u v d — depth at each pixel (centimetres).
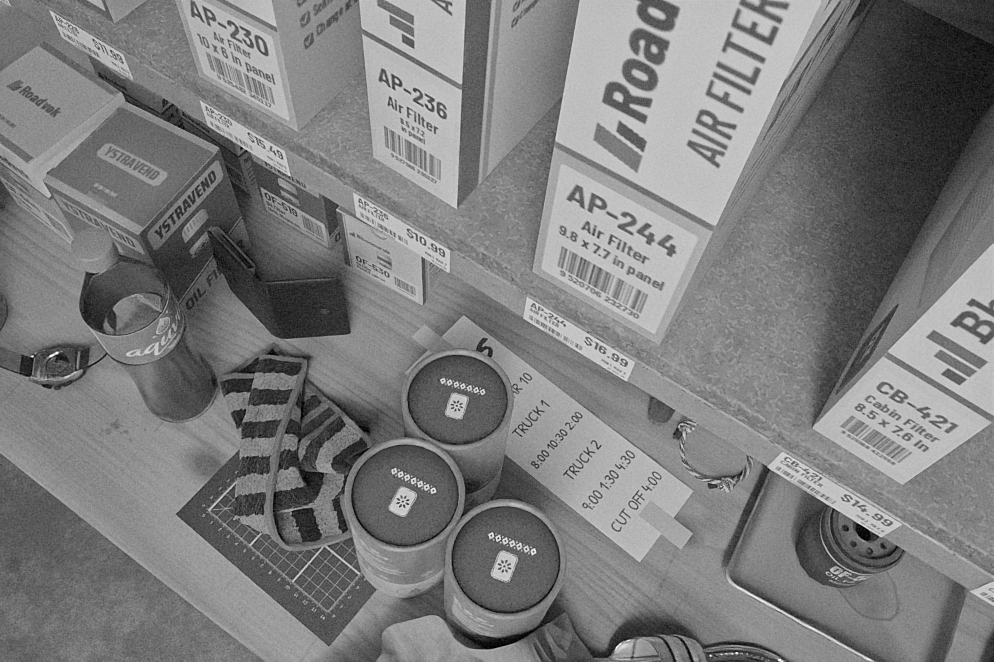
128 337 62.8
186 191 72.9
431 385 64.3
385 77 34.3
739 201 32.2
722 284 37.6
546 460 78.5
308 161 40.5
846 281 38.2
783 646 72.3
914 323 27.1
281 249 87.5
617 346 36.9
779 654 72.0
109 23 42.4
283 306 77.3
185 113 85.5
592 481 77.9
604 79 26.2
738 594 74.2
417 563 60.9
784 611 71.6
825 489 35.6
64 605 153.6
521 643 60.9
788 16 21.1
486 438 62.0
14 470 164.8
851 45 45.8
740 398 35.0
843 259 38.8
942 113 43.9
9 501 161.8
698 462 79.9
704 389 35.5
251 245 87.5
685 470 79.4
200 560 72.1
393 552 57.7
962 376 27.3
